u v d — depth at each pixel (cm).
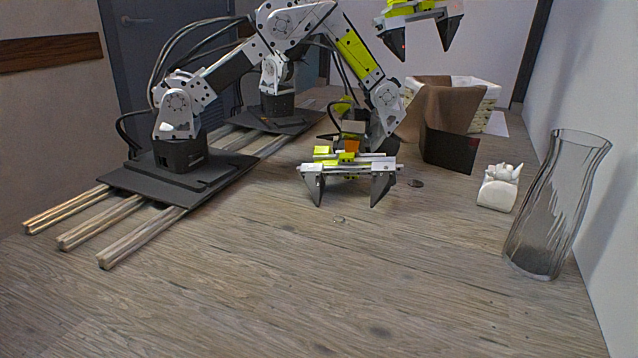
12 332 37.6
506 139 99.6
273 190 68.4
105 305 41.6
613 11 58.0
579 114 64.5
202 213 60.3
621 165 44.7
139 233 51.3
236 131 97.5
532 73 119.1
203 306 42.2
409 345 38.3
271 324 40.2
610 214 44.8
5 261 47.5
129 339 37.6
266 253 51.4
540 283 47.6
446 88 91.9
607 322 39.7
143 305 41.9
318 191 63.1
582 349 38.3
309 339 38.6
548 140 81.8
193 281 45.8
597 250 46.1
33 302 41.4
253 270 48.1
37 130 145.5
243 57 59.1
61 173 159.0
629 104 46.0
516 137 101.5
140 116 193.9
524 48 121.0
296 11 57.6
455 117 96.2
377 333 39.6
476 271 49.4
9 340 36.7
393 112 68.0
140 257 49.6
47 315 39.9
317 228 57.5
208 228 56.4
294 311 42.0
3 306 40.7
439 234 57.2
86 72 160.2
